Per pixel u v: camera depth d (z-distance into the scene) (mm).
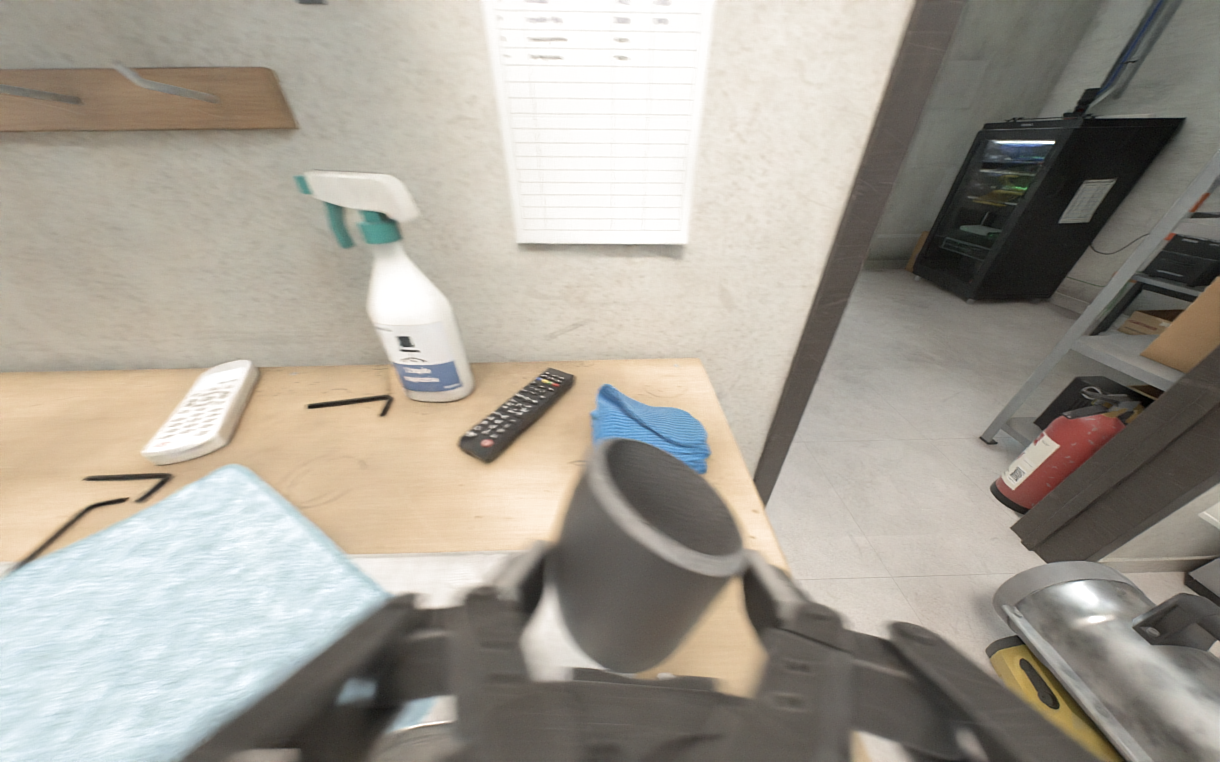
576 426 390
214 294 461
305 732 56
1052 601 683
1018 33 2343
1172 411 769
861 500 1181
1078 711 645
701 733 54
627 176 393
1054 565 711
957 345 2049
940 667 67
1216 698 520
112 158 372
